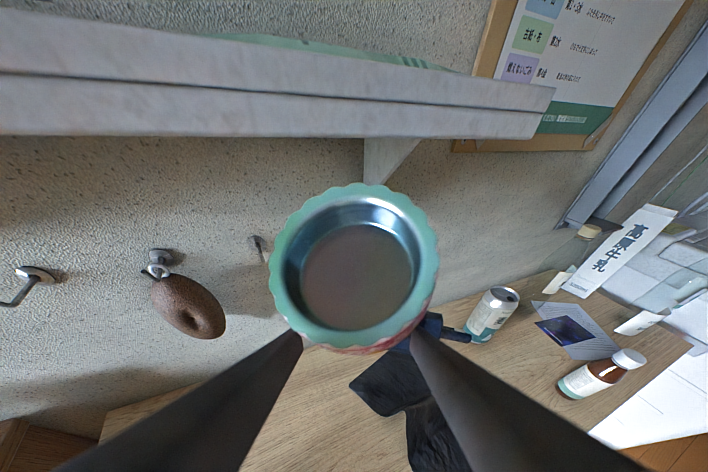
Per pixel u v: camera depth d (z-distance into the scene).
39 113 0.061
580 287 0.598
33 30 0.053
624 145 0.393
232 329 0.324
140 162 0.170
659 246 0.563
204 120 0.075
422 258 0.068
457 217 0.360
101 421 0.342
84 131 0.066
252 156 0.195
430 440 0.327
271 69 0.073
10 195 0.154
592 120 0.326
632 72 0.296
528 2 0.195
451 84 0.098
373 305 0.079
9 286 0.188
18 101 0.058
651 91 0.346
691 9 0.277
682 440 1.176
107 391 0.307
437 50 0.198
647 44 0.276
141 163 0.170
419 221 0.069
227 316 0.304
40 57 0.056
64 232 0.179
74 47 0.057
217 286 0.267
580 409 0.380
